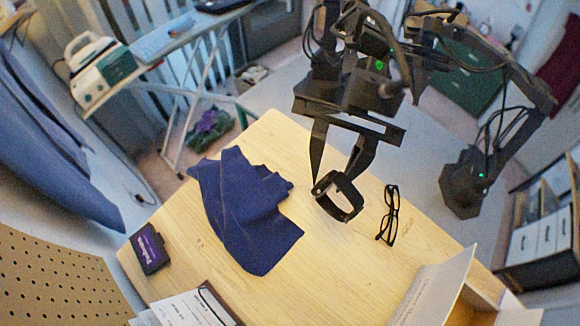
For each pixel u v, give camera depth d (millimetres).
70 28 645
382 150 623
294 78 798
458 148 620
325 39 544
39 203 241
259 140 520
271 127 538
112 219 426
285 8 2945
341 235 401
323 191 275
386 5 1910
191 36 851
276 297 350
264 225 416
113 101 1126
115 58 668
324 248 391
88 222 389
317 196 285
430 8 272
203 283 358
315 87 659
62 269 192
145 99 1351
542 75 694
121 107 1221
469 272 329
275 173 457
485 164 419
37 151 232
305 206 434
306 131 528
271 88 772
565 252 349
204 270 376
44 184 230
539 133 989
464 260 204
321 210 428
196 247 398
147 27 991
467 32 246
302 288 356
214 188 437
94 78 642
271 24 1947
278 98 743
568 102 553
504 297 260
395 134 242
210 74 1642
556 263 423
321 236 403
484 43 240
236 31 1525
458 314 284
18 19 191
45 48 579
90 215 346
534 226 742
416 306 267
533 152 1136
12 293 77
